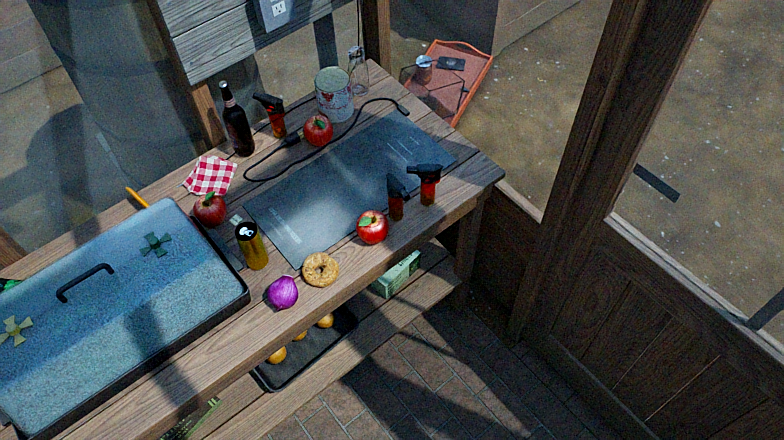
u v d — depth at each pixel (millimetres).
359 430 1999
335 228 1480
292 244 1460
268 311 1368
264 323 1352
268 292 1345
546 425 1981
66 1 1458
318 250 1447
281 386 1824
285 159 1615
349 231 1473
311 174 1577
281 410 1788
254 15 1435
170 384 1283
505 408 2018
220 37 1414
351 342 1897
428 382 2079
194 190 1549
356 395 2067
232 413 1790
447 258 2051
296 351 1886
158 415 1248
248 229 1338
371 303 1969
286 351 1858
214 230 1430
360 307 1963
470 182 1546
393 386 2079
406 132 1644
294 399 1805
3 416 1203
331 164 1593
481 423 1994
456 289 2081
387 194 1531
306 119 1693
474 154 1600
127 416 1249
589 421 1982
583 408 2007
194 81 1449
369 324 1929
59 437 1231
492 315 2213
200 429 1768
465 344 2152
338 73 1625
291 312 1364
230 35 1429
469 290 2274
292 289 1342
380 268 1479
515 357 2116
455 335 2172
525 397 2035
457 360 2118
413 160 1589
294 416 2037
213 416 1787
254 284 1408
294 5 1435
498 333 2173
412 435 1983
